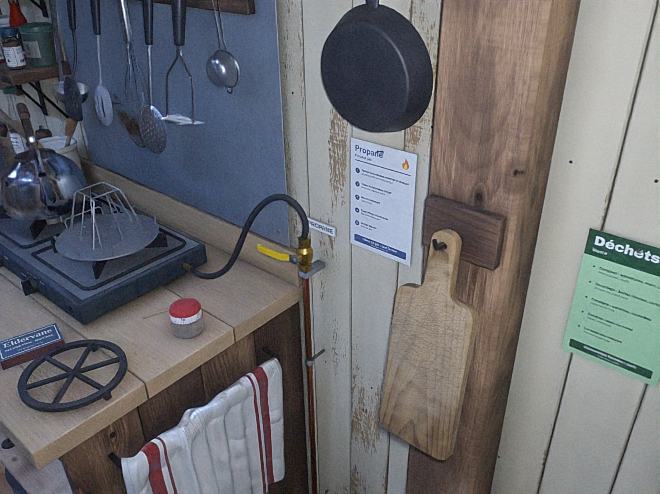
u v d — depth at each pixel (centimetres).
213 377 119.9
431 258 82.5
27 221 145.2
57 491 135.1
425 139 95.4
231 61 108.5
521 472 110.6
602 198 80.4
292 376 142.3
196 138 133.6
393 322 89.6
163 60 130.2
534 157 77.3
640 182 76.4
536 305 94.0
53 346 111.0
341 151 108.5
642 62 71.3
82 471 101.2
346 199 112.5
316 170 114.7
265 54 109.1
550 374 97.5
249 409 123.4
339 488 156.5
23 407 99.1
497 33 70.7
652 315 81.8
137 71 138.5
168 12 122.6
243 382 119.1
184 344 113.1
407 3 87.9
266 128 116.9
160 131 123.7
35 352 109.4
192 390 116.3
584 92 76.5
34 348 109.1
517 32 69.1
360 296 120.7
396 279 112.4
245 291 128.7
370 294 118.5
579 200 82.6
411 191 100.9
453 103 78.2
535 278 92.2
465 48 74.1
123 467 101.7
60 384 103.8
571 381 95.4
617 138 76.0
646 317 82.5
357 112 93.2
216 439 117.7
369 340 124.4
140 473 103.0
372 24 83.6
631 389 88.9
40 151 138.4
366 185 107.1
